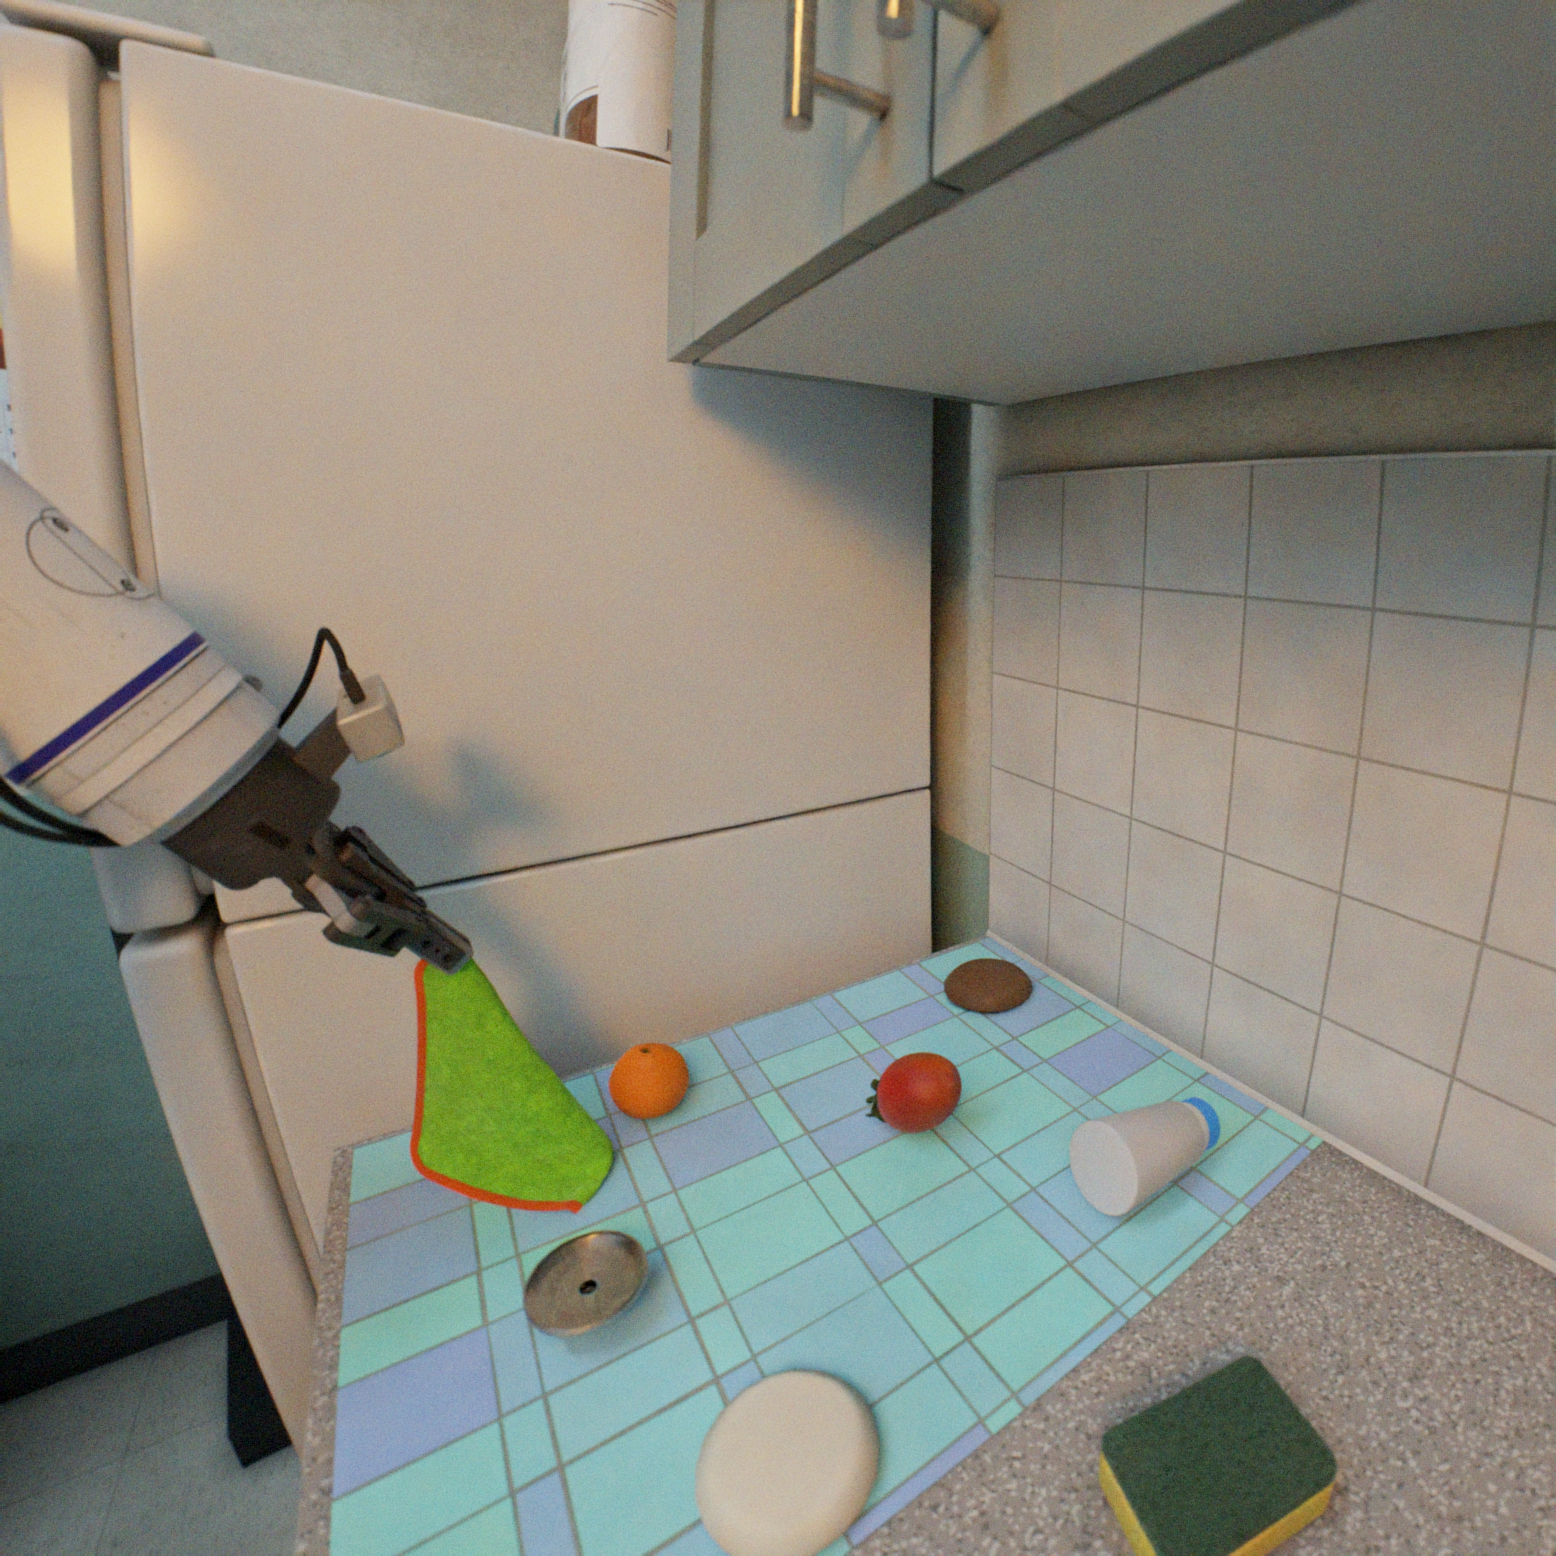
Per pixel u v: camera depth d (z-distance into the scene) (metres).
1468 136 0.208
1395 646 0.467
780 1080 0.585
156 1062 0.422
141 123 0.355
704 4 0.447
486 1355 0.339
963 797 0.874
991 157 0.246
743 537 0.655
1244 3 0.162
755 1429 0.306
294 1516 0.794
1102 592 0.663
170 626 0.301
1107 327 0.454
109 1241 0.927
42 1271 0.874
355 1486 0.271
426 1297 0.365
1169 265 0.343
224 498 0.416
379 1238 0.397
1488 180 0.234
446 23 1.006
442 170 0.461
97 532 0.376
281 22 0.879
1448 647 0.440
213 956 0.449
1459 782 0.442
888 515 0.745
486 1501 0.274
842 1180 0.485
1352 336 0.438
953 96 0.248
